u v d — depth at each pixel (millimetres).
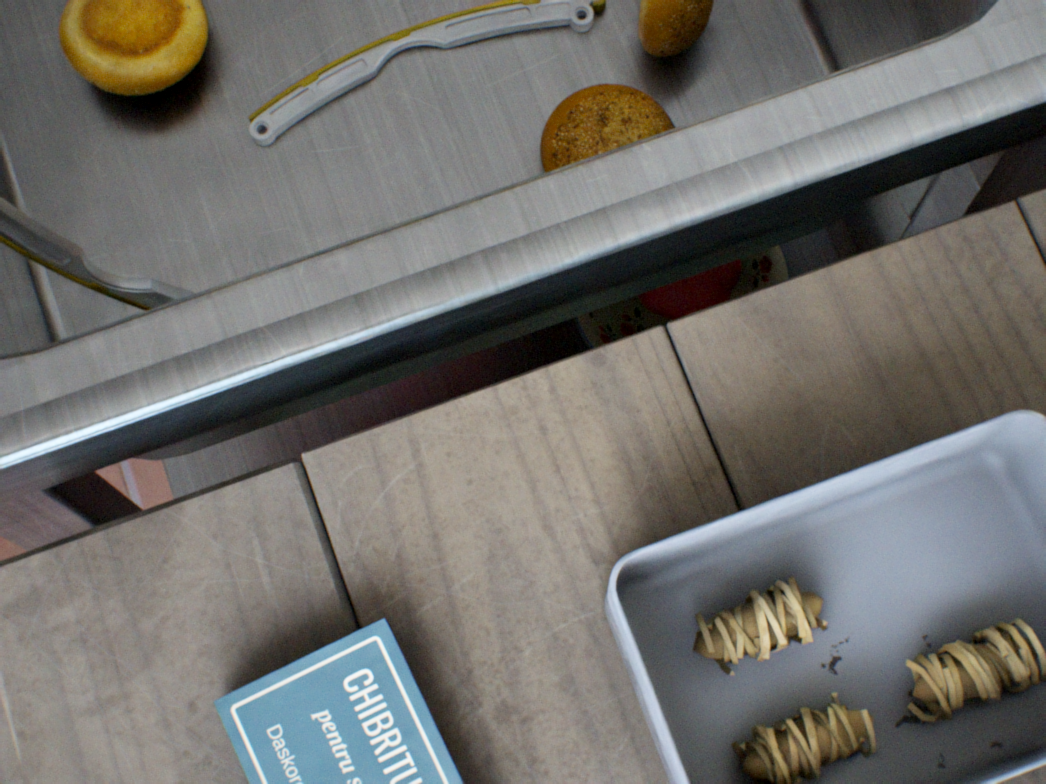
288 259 900
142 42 892
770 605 597
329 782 584
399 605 622
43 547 629
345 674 594
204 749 609
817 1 919
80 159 915
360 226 905
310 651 617
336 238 903
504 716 611
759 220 675
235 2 938
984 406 640
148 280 838
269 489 632
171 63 893
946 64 665
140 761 608
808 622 605
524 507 631
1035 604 620
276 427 1336
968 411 640
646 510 630
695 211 648
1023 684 595
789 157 654
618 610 561
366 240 647
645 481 633
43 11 937
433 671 616
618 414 639
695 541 586
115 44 888
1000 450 626
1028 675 592
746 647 596
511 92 924
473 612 621
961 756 606
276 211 907
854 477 577
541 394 641
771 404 640
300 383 660
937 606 619
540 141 917
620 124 881
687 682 613
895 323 648
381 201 909
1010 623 608
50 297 894
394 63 929
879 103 661
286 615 621
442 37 923
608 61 929
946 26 771
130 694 614
